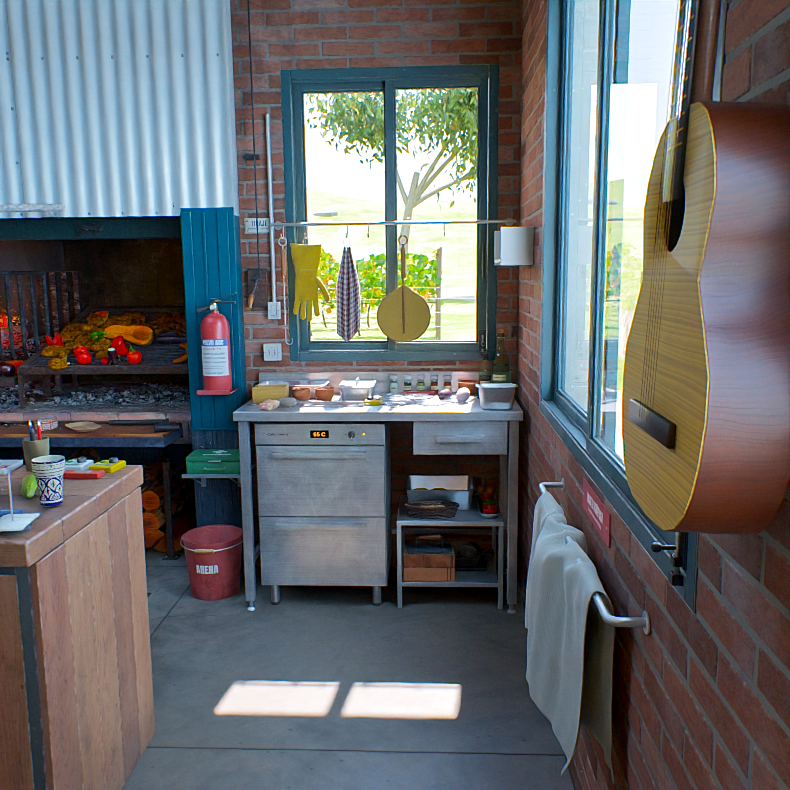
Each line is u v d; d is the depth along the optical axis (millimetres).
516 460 3317
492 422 3294
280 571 3470
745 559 1024
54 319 4906
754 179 764
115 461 2373
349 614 3440
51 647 1854
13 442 3718
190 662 3039
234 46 3617
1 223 3956
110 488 2192
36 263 4885
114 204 3671
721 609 1114
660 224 941
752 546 1002
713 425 763
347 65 3608
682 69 865
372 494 3394
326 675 2927
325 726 2601
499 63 3572
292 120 3678
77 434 3702
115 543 2224
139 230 3926
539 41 2972
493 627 3301
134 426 3863
